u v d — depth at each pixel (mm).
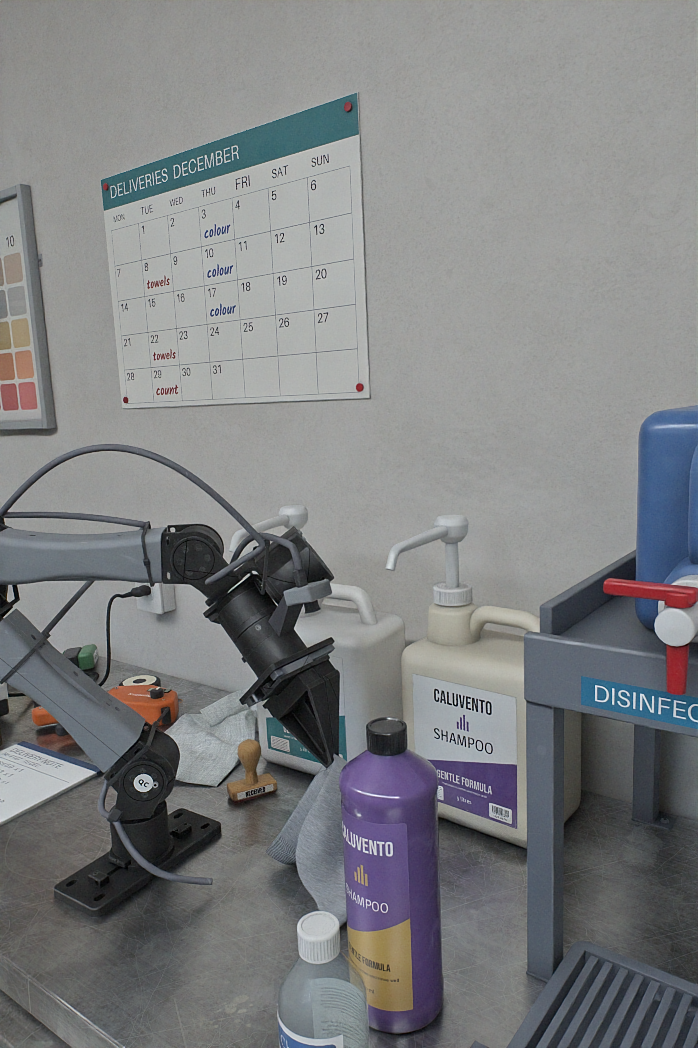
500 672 848
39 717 1251
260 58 1137
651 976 650
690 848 862
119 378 1453
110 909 802
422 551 1106
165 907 801
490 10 920
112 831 855
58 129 1446
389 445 1111
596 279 897
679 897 781
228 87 1182
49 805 1018
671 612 527
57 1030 695
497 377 992
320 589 780
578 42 866
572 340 926
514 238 948
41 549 783
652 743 893
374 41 1020
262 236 1186
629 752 967
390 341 1081
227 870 860
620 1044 605
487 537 1039
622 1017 611
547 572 995
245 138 1174
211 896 815
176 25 1226
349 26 1039
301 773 1075
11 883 854
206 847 906
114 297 1423
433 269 1022
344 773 627
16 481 1741
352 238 1087
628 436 904
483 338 995
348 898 634
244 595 826
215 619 843
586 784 1011
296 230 1144
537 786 651
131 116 1322
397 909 607
